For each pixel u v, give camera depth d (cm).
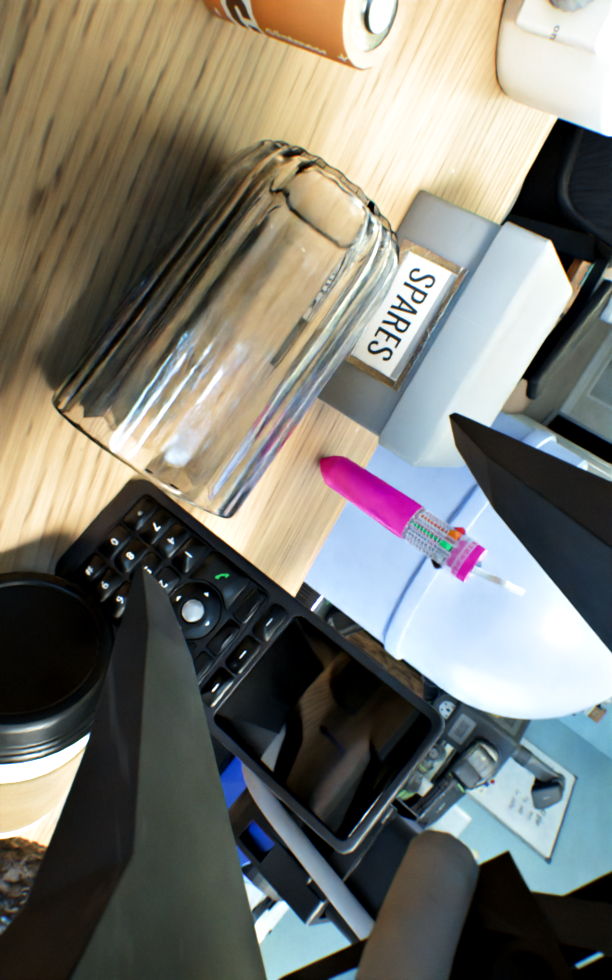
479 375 30.9
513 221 116.0
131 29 16.0
